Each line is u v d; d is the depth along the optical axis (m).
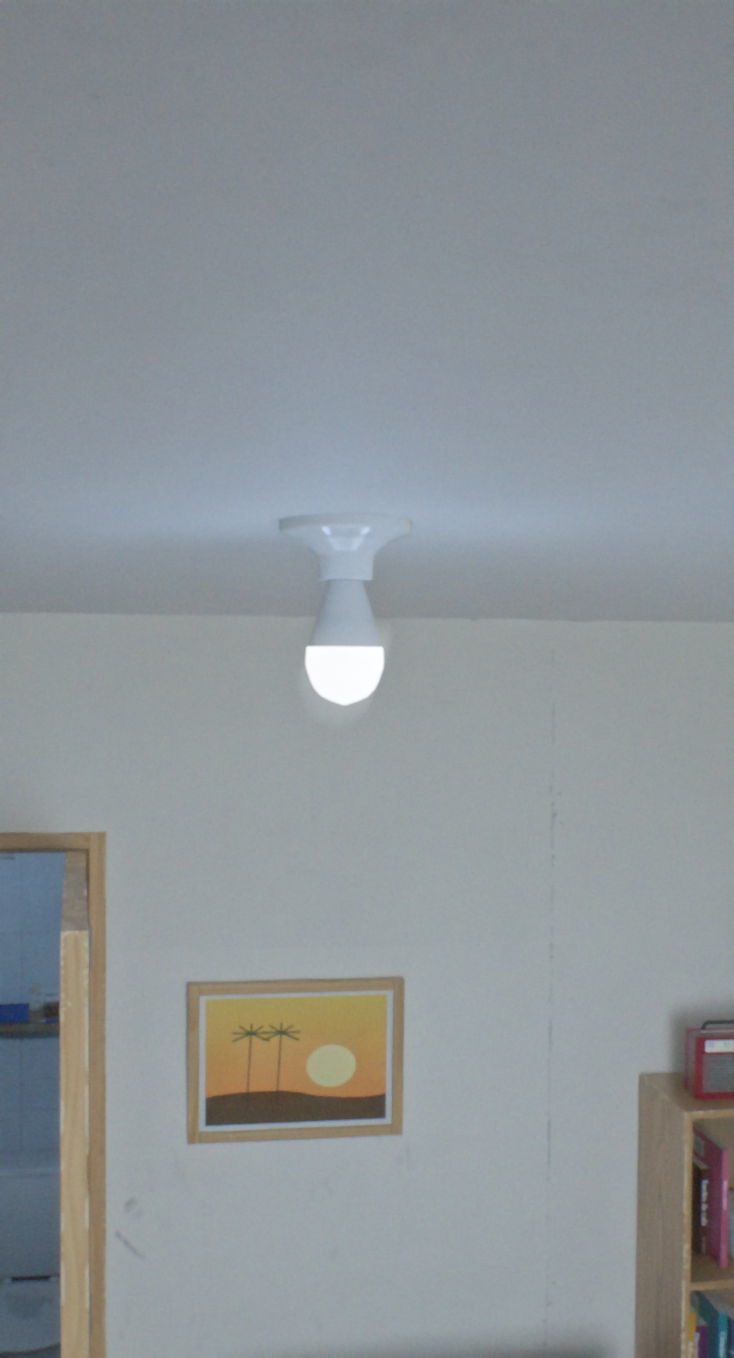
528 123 0.289
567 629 2.980
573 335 0.473
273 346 0.493
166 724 2.843
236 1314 2.861
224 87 0.272
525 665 2.965
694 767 3.026
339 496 0.914
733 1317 2.830
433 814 2.932
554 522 1.061
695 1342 2.834
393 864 2.918
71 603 2.387
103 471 0.804
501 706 2.956
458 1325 2.937
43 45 0.253
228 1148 2.860
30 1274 4.380
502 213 0.347
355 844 2.905
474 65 0.262
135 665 2.833
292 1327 2.880
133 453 0.737
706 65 0.260
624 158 0.309
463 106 0.281
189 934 2.849
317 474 0.813
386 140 0.300
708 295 0.421
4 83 0.270
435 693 2.933
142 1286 2.830
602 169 0.316
